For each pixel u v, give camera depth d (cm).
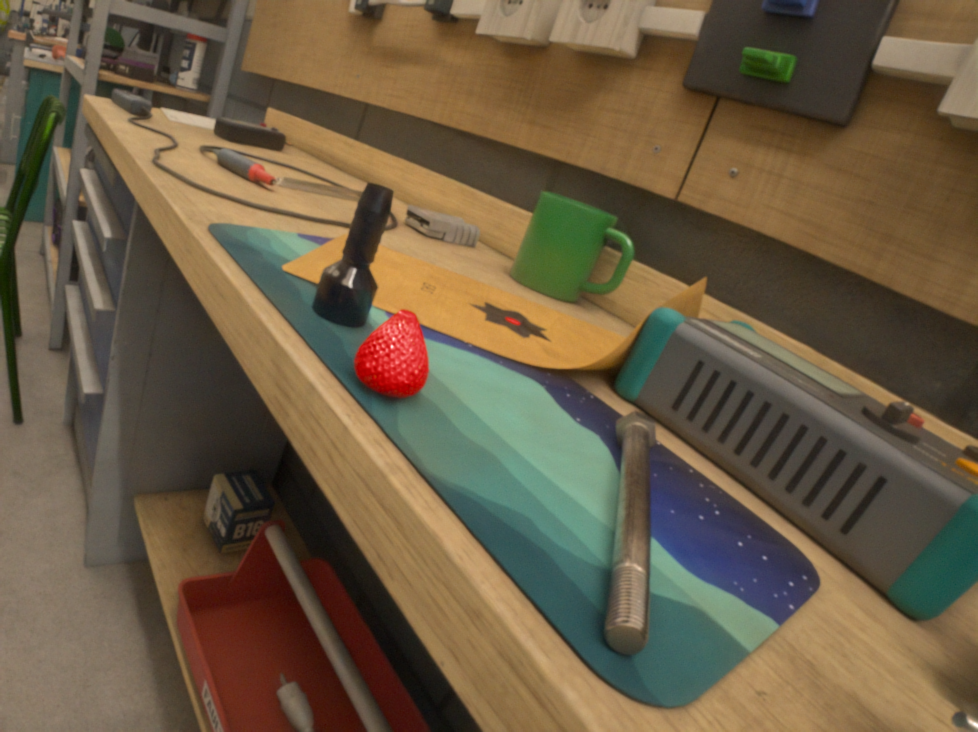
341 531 99.8
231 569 94.0
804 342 40.4
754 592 18.3
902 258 31.5
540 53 61.8
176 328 91.5
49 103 139.0
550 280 53.8
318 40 109.1
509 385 30.7
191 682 73.2
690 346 30.1
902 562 19.1
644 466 22.5
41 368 168.0
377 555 20.9
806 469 23.6
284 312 31.9
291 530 106.4
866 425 22.0
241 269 37.3
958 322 30.5
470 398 27.9
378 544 20.9
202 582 81.5
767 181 40.4
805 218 37.8
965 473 19.6
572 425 28.0
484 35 69.8
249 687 74.1
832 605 18.6
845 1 33.1
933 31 29.2
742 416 27.0
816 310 39.7
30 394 154.9
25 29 368.1
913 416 25.0
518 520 19.5
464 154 78.1
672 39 47.6
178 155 72.5
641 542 17.6
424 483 20.6
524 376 32.6
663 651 14.9
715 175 44.4
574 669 14.0
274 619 86.0
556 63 59.9
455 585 17.2
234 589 85.1
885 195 32.5
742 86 40.9
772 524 23.8
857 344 36.7
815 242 37.1
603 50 52.3
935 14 29.0
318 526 107.0
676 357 30.9
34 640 91.0
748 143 41.8
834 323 38.4
